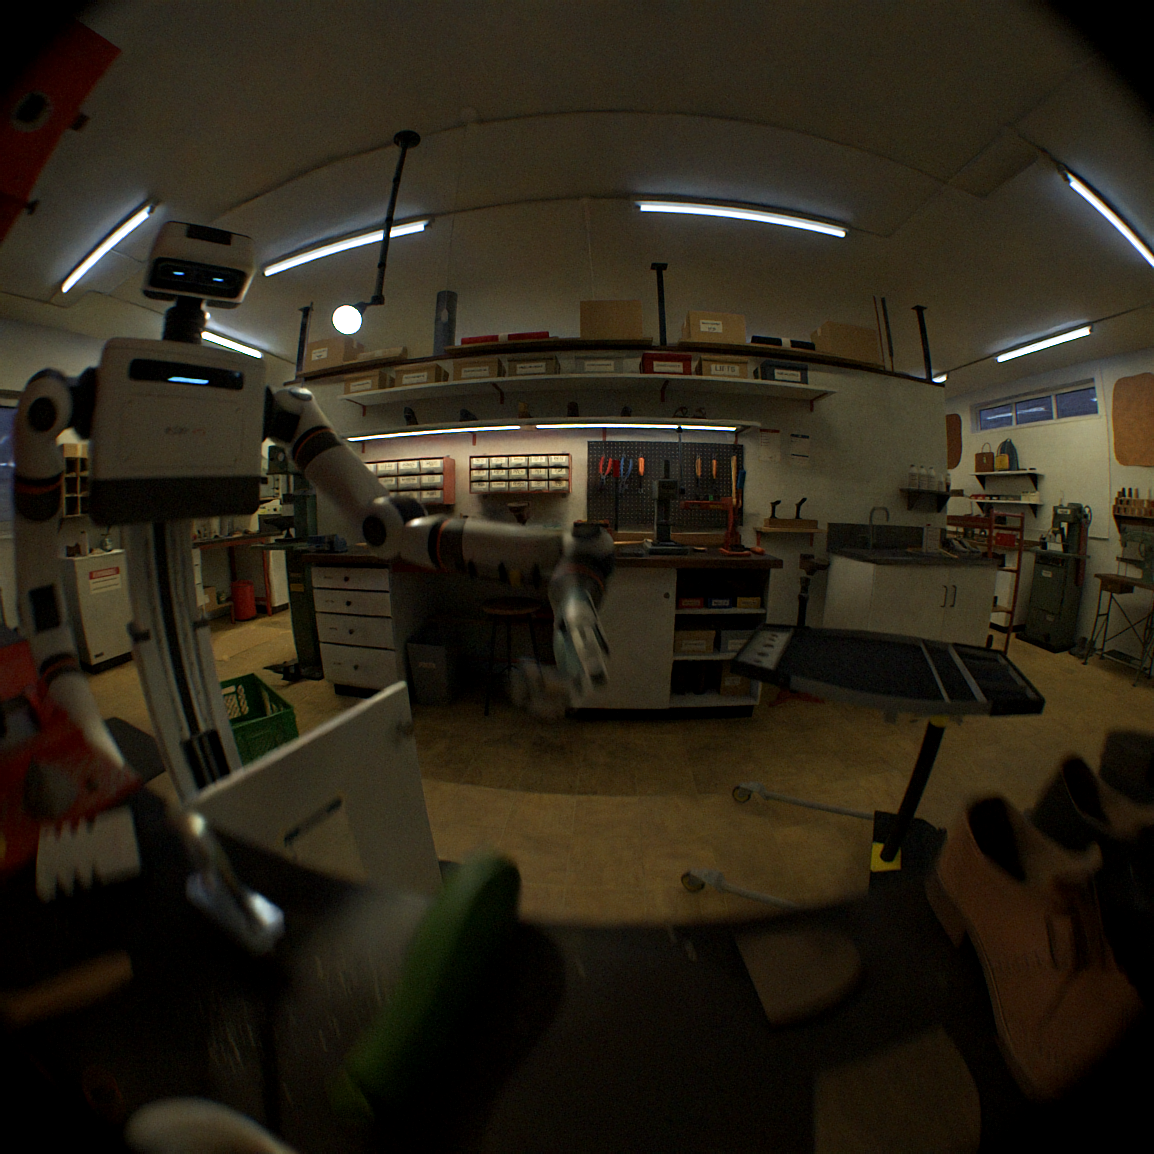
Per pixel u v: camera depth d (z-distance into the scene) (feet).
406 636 7.487
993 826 0.561
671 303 9.670
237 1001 0.348
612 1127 0.248
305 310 8.548
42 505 0.941
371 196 4.985
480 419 8.464
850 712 6.542
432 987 0.447
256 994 0.384
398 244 6.604
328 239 5.929
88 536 6.791
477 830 4.252
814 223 5.275
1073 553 6.908
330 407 8.705
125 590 7.205
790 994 0.452
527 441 8.443
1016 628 9.224
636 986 0.549
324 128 3.203
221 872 0.470
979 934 0.368
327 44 1.833
